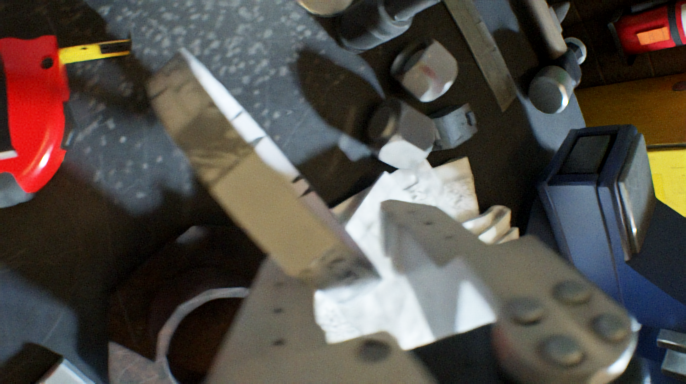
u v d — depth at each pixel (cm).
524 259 6.8
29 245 13.8
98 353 15.2
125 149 16.2
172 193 17.4
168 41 17.1
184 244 16.7
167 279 16.3
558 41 30.2
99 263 15.5
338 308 18.4
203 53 18.0
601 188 22.0
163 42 16.9
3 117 10.7
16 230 13.5
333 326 18.2
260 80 19.6
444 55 21.6
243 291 14.1
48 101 11.9
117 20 15.7
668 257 23.2
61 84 12.4
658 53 102.6
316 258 8.1
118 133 16.1
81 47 13.5
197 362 16.8
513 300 5.6
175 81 8.5
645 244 24.0
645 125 91.8
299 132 20.7
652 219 25.2
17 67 11.3
